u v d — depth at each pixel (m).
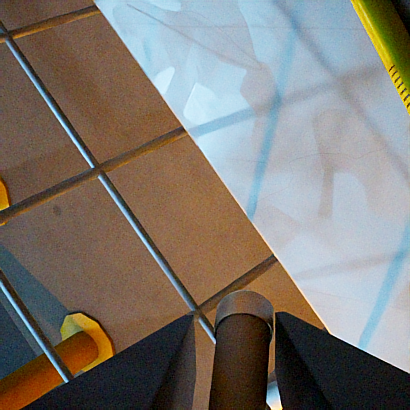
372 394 0.109
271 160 0.322
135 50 0.341
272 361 1.492
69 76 1.543
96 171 0.340
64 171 1.626
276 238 0.332
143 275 1.598
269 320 0.142
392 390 0.109
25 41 1.576
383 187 0.300
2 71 1.635
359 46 0.287
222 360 0.135
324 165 0.310
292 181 0.320
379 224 0.305
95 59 1.496
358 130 0.298
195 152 1.440
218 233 1.468
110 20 0.343
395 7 0.276
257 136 0.322
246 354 0.135
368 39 0.285
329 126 0.304
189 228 1.500
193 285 1.537
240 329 0.139
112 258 1.629
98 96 1.519
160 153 1.482
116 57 1.468
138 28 0.336
